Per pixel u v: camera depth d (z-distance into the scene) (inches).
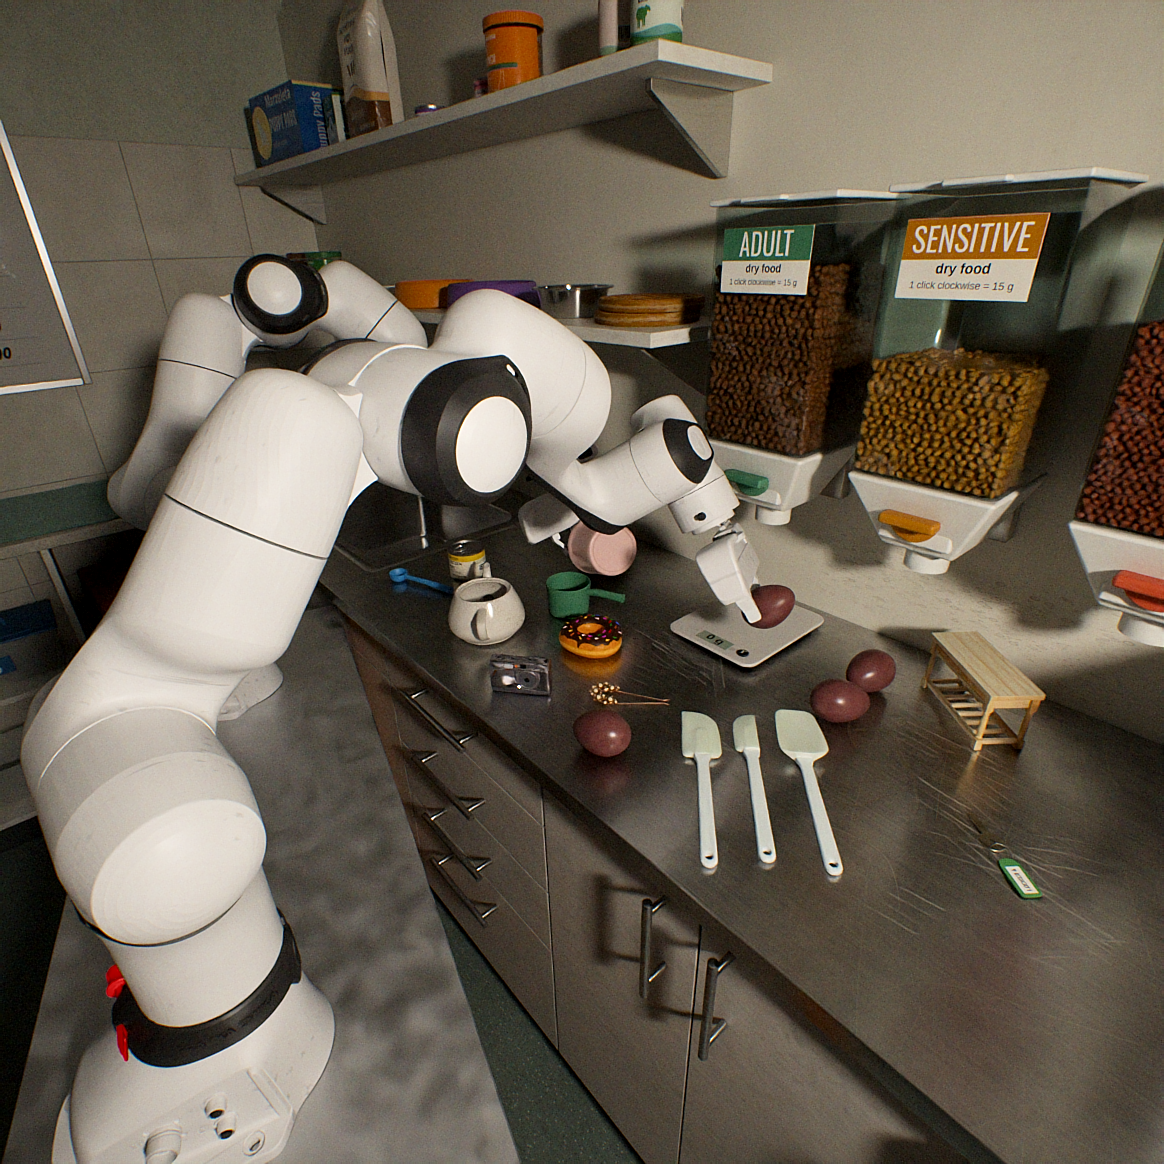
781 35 36.44
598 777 32.25
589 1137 49.27
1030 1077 20.31
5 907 68.25
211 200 80.59
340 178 77.27
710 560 33.05
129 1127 19.76
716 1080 32.46
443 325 21.36
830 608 45.69
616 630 41.52
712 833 28.59
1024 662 37.10
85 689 17.21
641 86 37.48
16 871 72.26
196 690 18.83
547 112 43.78
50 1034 24.88
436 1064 23.60
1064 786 30.93
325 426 16.87
